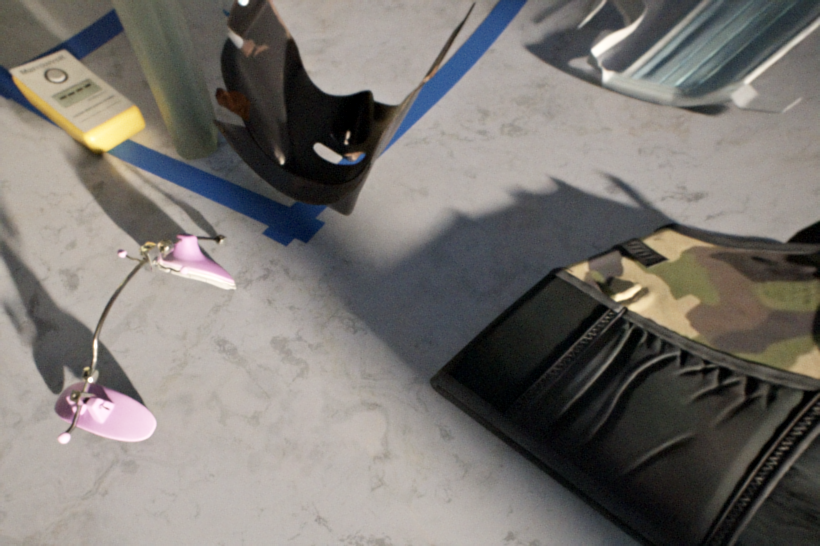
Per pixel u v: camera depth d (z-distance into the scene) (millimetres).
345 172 393
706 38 438
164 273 381
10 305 378
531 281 349
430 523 274
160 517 288
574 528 267
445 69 483
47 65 481
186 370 336
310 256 377
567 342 306
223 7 529
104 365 343
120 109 452
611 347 299
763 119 398
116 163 453
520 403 288
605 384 289
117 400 311
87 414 307
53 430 322
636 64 442
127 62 528
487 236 373
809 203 357
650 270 329
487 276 355
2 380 344
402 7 537
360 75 491
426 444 296
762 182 371
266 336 345
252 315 354
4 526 293
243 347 342
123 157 456
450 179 407
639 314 312
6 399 336
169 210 416
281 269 373
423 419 305
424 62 492
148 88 507
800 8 426
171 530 284
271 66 366
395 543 270
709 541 245
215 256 385
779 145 384
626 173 394
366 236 383
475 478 284
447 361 323
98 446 313
